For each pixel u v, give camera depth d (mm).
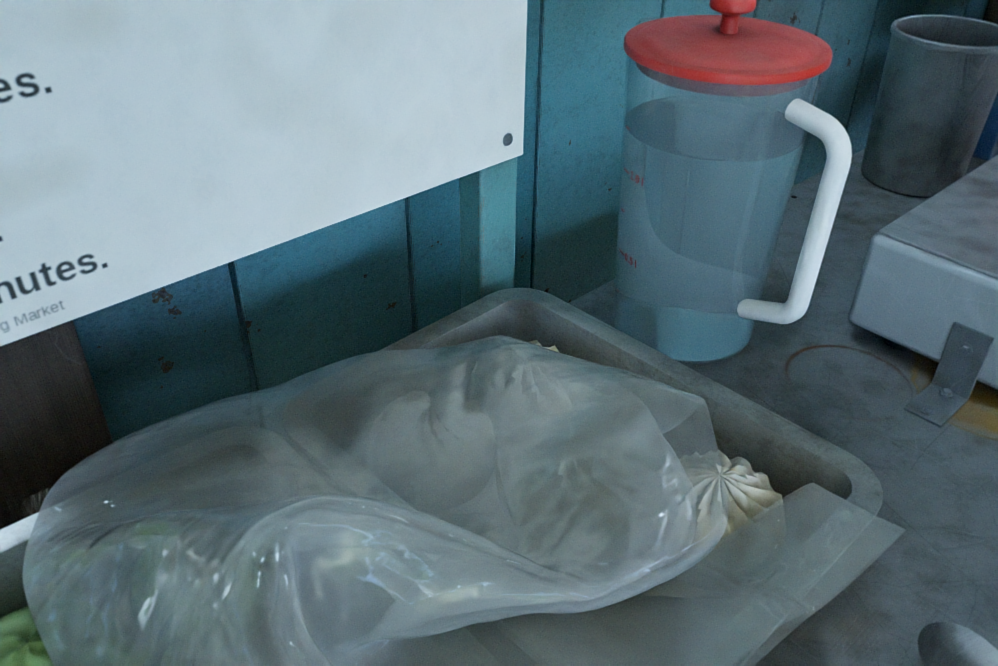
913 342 565
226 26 371
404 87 450
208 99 380
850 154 457
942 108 744
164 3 349
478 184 529
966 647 362
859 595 426
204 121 383
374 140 452
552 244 774
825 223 479
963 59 717
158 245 394
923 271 541
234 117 392
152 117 366
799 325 621
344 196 454
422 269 674
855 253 708
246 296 571
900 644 403
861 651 400
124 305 514
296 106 411
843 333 613
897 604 422
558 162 730
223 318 566
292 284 593
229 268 562
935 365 583
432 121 473
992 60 718
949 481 492
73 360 459
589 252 818
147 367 543
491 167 527
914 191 792
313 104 417
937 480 493
